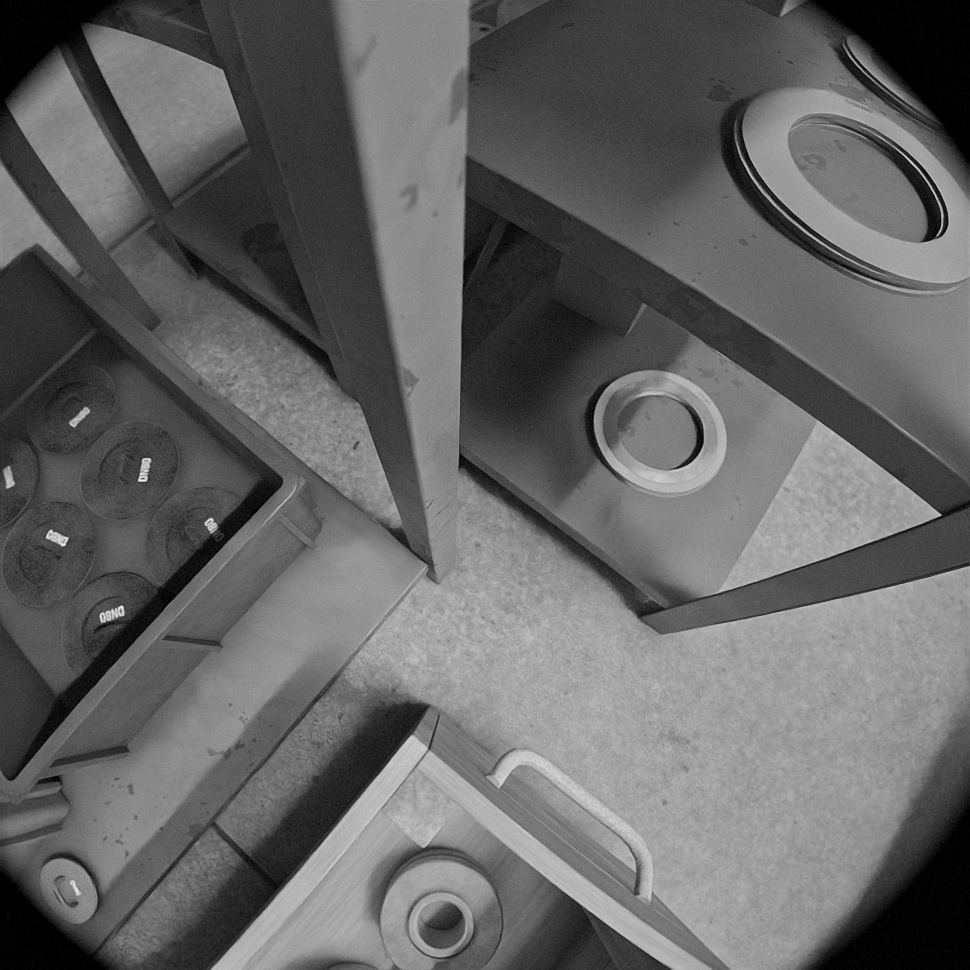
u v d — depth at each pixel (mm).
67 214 613
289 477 465
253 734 536
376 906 522
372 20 90
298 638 571
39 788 464
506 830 310
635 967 338
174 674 515
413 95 113
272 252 761
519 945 510
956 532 241
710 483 647
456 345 230
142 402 663
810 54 343
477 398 682
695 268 257
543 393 686
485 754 560
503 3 903
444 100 122
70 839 489
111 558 592
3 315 576
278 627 575
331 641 571
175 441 645
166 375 500
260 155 420
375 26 91
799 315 249
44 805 460
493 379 692
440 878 497
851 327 248
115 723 466
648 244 262
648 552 616
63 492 619
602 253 276
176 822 502
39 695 509
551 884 533
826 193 282
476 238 785
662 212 270
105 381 655
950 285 255
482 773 407
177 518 595
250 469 632
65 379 656
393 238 144
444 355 226
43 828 457
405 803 333
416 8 95
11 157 503
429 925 516
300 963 498
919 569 279
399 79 106
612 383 678
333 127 112
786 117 289
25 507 611
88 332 694
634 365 703
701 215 271
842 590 348
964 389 238
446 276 183
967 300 260
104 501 599
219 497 603
